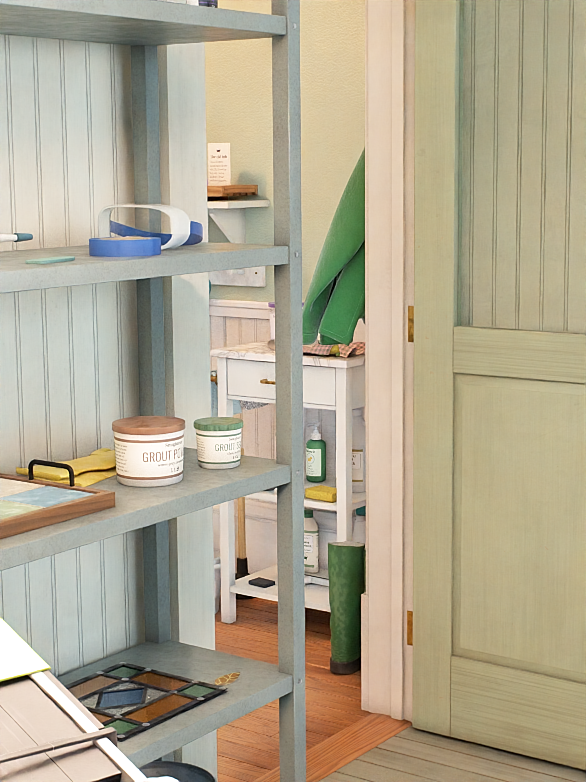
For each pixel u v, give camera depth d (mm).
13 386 2529
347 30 4522
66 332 2623
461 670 3627
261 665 2683
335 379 4265
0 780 576
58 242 2589
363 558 4147
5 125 2466
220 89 4832
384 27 3573
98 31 2366
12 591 2567
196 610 2956
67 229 2604
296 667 2631
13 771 583
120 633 2808
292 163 2498
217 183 4762
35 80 2513
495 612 3551
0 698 627
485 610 3566
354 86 4533
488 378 3488
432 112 3474
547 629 3475
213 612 3002
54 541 2110
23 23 2220
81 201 2627
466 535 3570
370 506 3777
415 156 3516
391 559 3747
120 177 2705
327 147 4619
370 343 3713
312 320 4044
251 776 3468
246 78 4766
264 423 4905
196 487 2405
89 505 2226
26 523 2121
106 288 2698
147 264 2224
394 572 3746
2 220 2478
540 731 3520
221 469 2544
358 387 4311
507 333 3435
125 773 592
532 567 3477
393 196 3605
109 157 2677
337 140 4594
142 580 2847
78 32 2380
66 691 637
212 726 2450
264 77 4724
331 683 4082
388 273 3656
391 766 3517
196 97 2827
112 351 2725
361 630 3852
